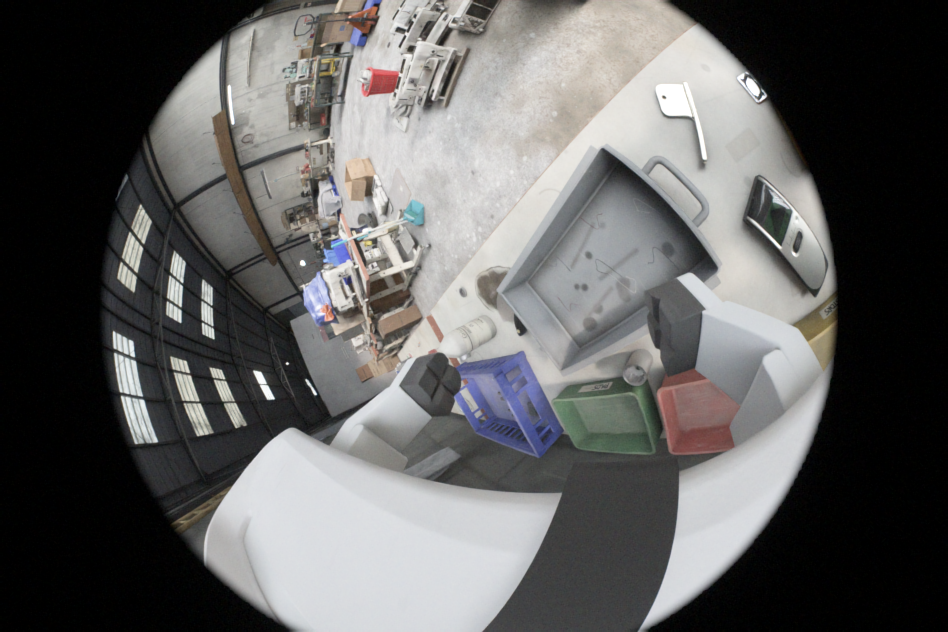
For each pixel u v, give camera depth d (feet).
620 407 1.148
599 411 1.307
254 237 20.304
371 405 0.213
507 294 1.353
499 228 1.449
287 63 5.434
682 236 0.601
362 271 6.226
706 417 0.636
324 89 10.561
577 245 1.049
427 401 0.227
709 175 0.390
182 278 9.745
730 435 0.435
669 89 0.296
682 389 0.765
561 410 1.416
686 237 0.587
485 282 1.812
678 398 0.791
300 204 21.998
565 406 1.440
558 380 1.566
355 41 4.474
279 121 10.492
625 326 0.912
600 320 1.104
